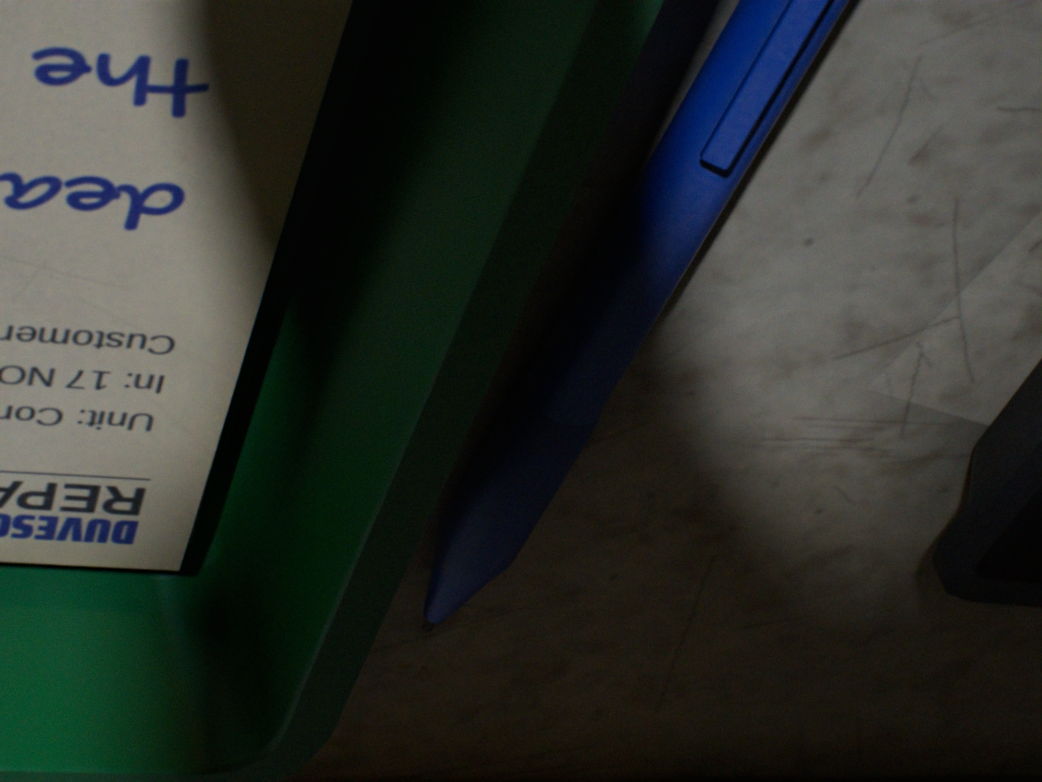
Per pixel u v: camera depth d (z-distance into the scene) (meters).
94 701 0.280
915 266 0.282
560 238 0.267
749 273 0.277
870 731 0.361
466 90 0.224
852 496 0.314
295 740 0.278
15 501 0.265
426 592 0.312
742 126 0.242
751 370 0.290
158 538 0.274
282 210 0.240
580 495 0.303
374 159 0.243
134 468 0.265
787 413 0.298
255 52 0.224
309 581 0.266
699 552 0.317
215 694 0.284
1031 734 0.371
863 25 0.251
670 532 0.312
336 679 0.270
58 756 0.275
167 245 0.240
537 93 0.211
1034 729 0.370
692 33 0.247
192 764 0.280
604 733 0.347
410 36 0.234
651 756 0.354
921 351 0.294
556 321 0.277
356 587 0.258
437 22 0.229
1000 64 0.259
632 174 0.261
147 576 0.291
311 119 0.231
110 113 0.226
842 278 0.281
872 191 0.270
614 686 0.338
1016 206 0.277
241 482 0.281
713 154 0.245
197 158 0.232
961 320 0.291
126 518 0.271
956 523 0.295
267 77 0.226
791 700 0.350
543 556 0.311
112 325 0.247
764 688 0.346
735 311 0.282
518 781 0.352
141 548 0.275
